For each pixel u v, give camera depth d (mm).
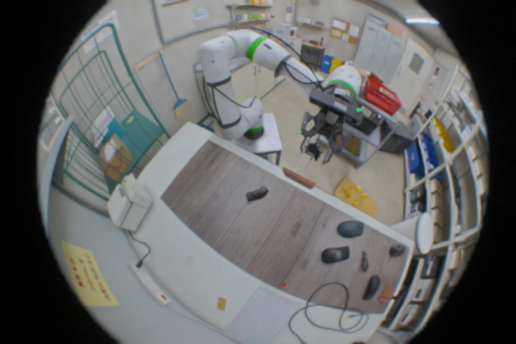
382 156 1637
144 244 416
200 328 227
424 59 792
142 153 619
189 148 656
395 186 1396
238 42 372
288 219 492
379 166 1555
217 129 1865
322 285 361
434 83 1258
